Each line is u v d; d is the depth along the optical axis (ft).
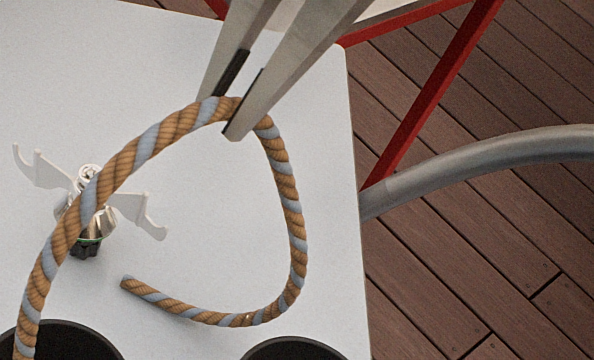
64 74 2.097
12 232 1.820
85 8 2.240
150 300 1.778
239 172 2.047
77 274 1.798
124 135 2.033
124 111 2.074
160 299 1.770
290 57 0.954
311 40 0.932
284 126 2.162
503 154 1.935
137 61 2.175
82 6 2.242
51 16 2.197
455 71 3.447
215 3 2.628
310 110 2.213
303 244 1.392
